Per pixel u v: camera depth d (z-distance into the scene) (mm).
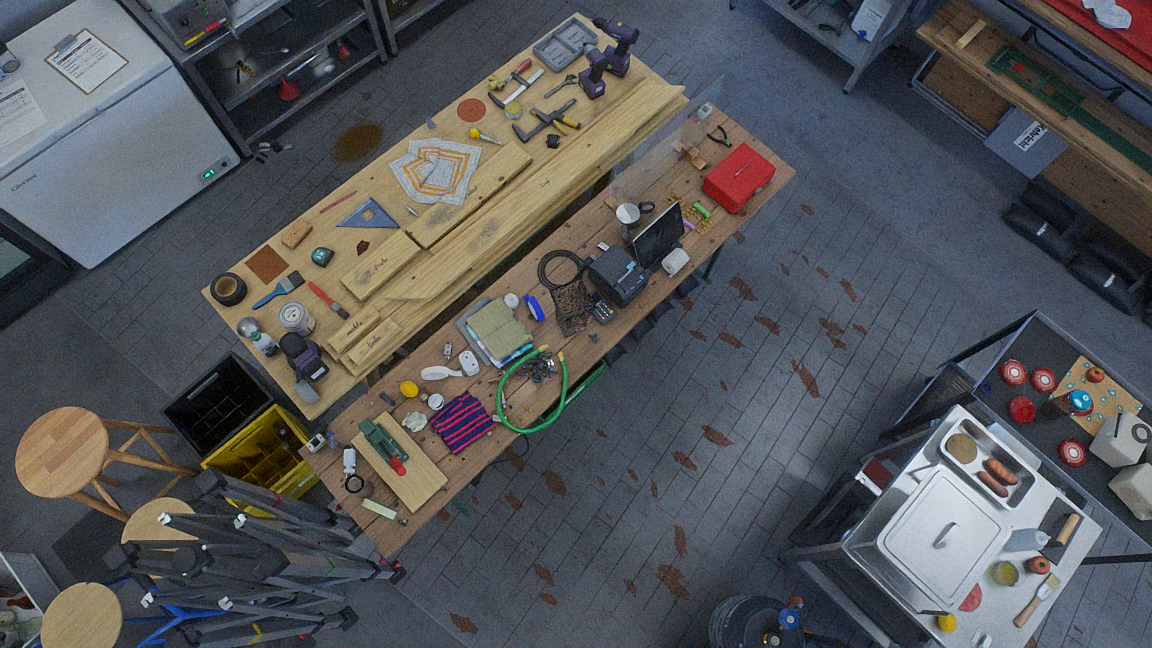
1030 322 2594
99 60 2918
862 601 2778
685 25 4153
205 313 3411
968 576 2043
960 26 3358
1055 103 3194
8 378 3266
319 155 3762
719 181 2746
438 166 2810
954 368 3176
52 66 2904
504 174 2776
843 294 3521
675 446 3218
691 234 2758
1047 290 3554
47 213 3036
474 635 2904
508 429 2455
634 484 3150
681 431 3244
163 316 3401
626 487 3145
